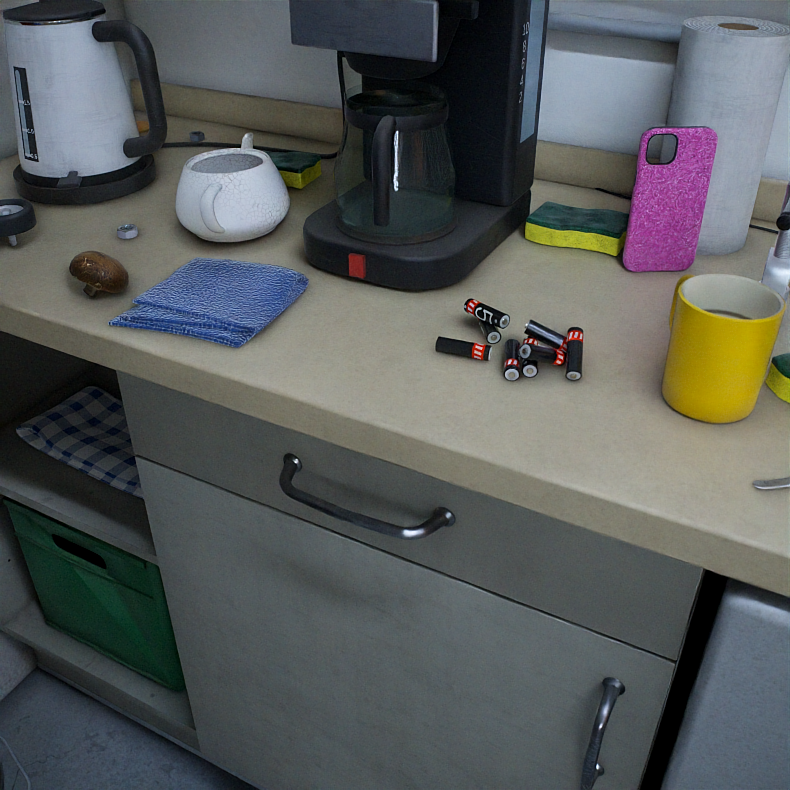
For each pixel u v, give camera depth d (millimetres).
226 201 914
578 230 938
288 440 799
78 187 1047
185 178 930
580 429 669
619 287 872
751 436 661
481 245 893
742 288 680
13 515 1285
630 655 726
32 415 1345
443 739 927
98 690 1488
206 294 829
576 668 767
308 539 862
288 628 964
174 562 1012
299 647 973
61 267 911
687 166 840
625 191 1084
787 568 560
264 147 1224
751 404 671
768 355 647
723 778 690
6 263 920
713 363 643
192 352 765
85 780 1379
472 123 907
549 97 1086
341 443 707
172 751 1425
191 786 1372
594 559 691
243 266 871
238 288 840
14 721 1469
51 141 1026
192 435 868
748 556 570
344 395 708
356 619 892
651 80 1016
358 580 856
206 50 1301
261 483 852
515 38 841
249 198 920
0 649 1471
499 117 889
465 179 945
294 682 1018
